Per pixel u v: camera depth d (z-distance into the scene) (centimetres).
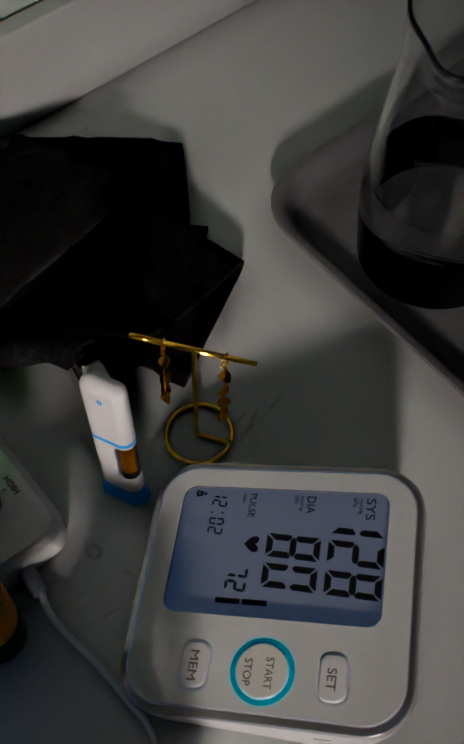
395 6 85.7
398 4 85.9
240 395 65.1
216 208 73.8
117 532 60.0
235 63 82.2
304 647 50.4
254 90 80.5
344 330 67.8
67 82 77.8
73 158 71.2
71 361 58.5
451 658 55.9
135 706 54.1
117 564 58.9
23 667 55.8
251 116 78.9
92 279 66.3
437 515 60.4
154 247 67.9
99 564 58.9
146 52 81.3
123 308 65.3
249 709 49.4
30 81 75.2
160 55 82.8
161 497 57.5
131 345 64.7
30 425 64.0
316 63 82.1
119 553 59.3
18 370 66.3
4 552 56.2
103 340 60.1
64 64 76.3
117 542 59.6
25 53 73.0
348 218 72.7
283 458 62.6
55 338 60.0
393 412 64.3
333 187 74.3
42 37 73.0
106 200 67.6
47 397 65.1
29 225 66.0
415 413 64.3
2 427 63.9
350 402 64.7
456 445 63.0
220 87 80.7
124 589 58.1
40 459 62.7
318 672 49.6
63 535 58.3
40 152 71.1
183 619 52.9
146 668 52.0
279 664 50.1
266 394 65.1
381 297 68.8
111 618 57.2
